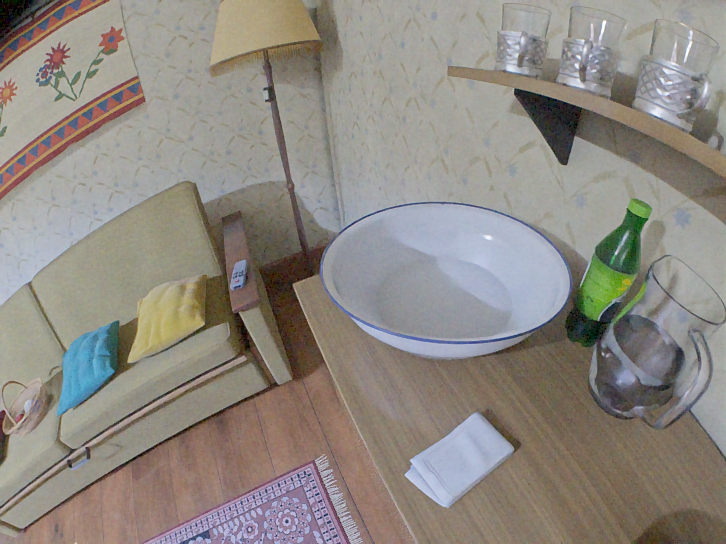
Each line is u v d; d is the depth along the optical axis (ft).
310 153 4.402
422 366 1.421
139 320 3.046
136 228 2.861
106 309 3.186
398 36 1.658
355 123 3.227
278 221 5.184
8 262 2.111
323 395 4.688
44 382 2.947
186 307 3.019
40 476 2.644
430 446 1.239
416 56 1.694
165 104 2.374
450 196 2.463
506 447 1.201
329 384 4.785
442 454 1.184
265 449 4.235
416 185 2.830
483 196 2.117
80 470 3.227
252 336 3.593
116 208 3.108
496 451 1.194
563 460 1.227
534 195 1.710
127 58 1.392
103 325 3.263
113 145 2.320
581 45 0.609
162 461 4.039
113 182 2.760
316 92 3.499
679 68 0.428
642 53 0.646
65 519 3.347
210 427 4.360
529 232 1.463
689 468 1.219
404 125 2.420
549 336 1.547
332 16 2.086
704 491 1.165
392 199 3.437
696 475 1.202
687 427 1.324
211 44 1.994
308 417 4.502
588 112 1.070
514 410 1.329
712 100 0.574
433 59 1.594
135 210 2.735
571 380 1.419
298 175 4.642
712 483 1.183
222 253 5.036
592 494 1.160
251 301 3.148
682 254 1.108
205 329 3.347
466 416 1.307
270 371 4.225
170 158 3.117
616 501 1.147
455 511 1.122
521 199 1.822
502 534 1.085
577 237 1.611
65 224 2.606
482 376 1.406
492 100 1.487
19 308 2.205
